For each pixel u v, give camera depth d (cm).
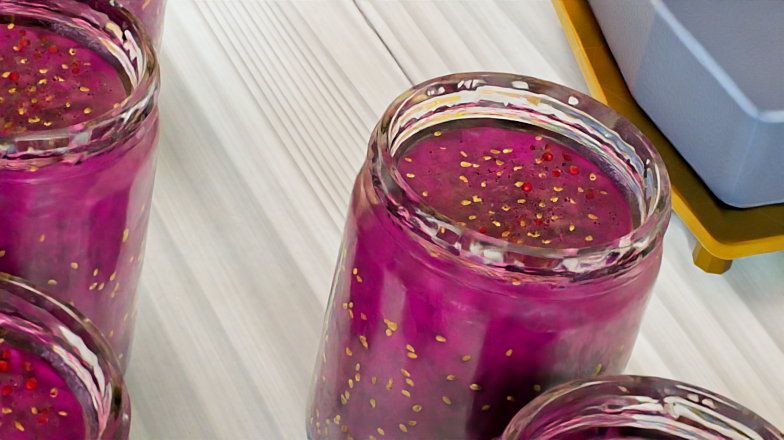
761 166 55.5
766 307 56.9
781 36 57.7
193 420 49.5
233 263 54.4
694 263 57.8
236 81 61.0
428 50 64.1
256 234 55.5
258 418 49.9
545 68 64.5
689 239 58.8
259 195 56.9
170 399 49.9
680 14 57.7
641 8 59.0
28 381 38.1
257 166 57.9
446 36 65.0
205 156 57.8
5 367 38.3
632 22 59.7
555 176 46.3
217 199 56.4
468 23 65.8
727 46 56.8
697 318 56.0
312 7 64.9
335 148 59.2
